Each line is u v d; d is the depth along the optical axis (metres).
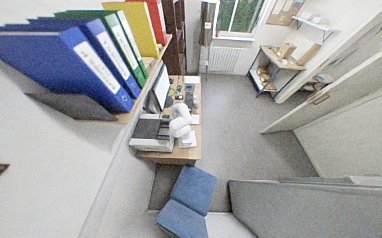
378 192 0.267
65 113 0.406
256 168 1.609
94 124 0.555
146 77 0.630
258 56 2.633
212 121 2.108
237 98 2.536
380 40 1.773
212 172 1.561
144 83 0.595
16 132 0.298
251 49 2.493
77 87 0.343
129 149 0.891
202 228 0.699
